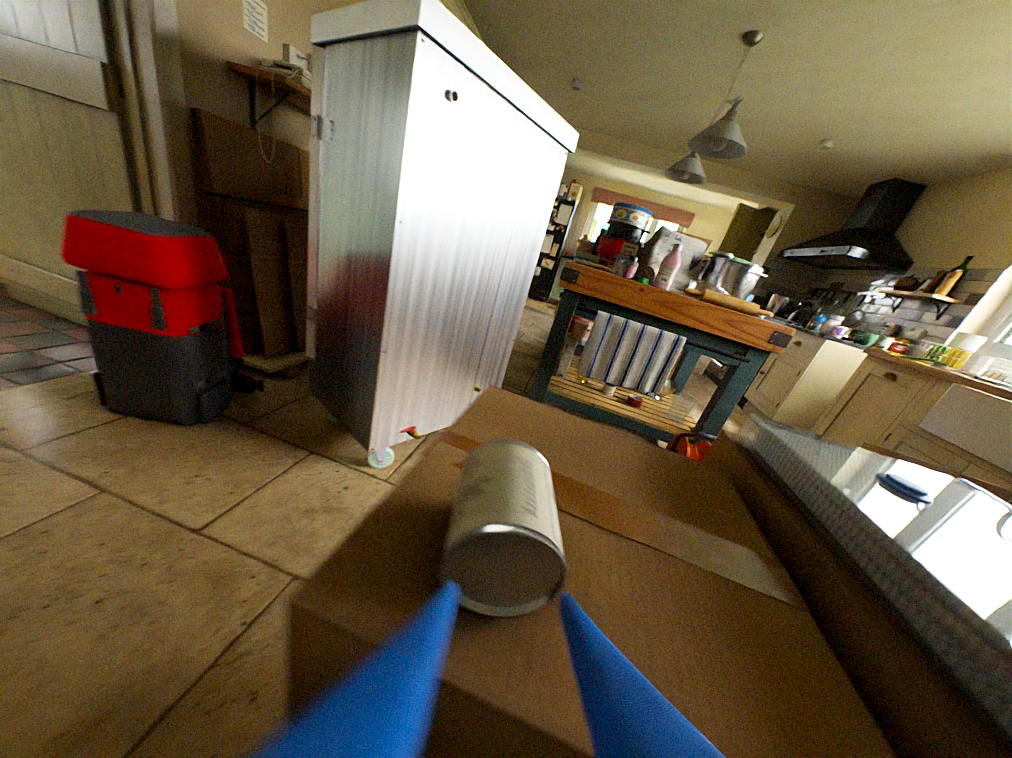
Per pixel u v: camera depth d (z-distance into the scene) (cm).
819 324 281.0
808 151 283.3
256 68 128.6
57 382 123.7
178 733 58.0
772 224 389.7
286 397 152.9
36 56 115.5
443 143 87.0
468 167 95.7
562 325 177.5
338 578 18.2
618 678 7.5
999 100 175.7
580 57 246.7
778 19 166.8
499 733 15.6
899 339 245.3
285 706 64.4
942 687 19.9
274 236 150.0
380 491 118.3
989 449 142.2
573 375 224.1
